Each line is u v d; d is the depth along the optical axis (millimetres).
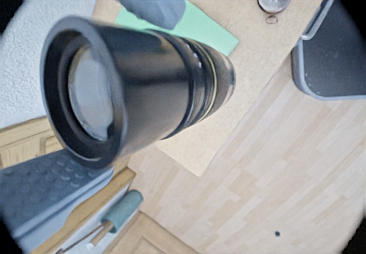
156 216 1752
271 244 1358
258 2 249
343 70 672
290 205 1200
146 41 50
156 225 1737
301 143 1056
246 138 1178
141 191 1717
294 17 245
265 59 280
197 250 1697
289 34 255
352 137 928
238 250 1504
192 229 1625
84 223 1137
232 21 280
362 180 960
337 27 629
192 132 369
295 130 1048
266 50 275
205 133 359
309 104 976
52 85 61
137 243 1516
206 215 1509
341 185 1026
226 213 1425
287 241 1294
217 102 95
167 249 1581
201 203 1487
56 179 50
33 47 305
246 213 1355
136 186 1722
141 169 1625
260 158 1183
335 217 1095
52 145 662
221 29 281
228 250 1547
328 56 681
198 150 377
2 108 310
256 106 1094
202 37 296
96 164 52
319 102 951
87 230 1342
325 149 1009
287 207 1213
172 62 57
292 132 1058
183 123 73
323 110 955
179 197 1558
